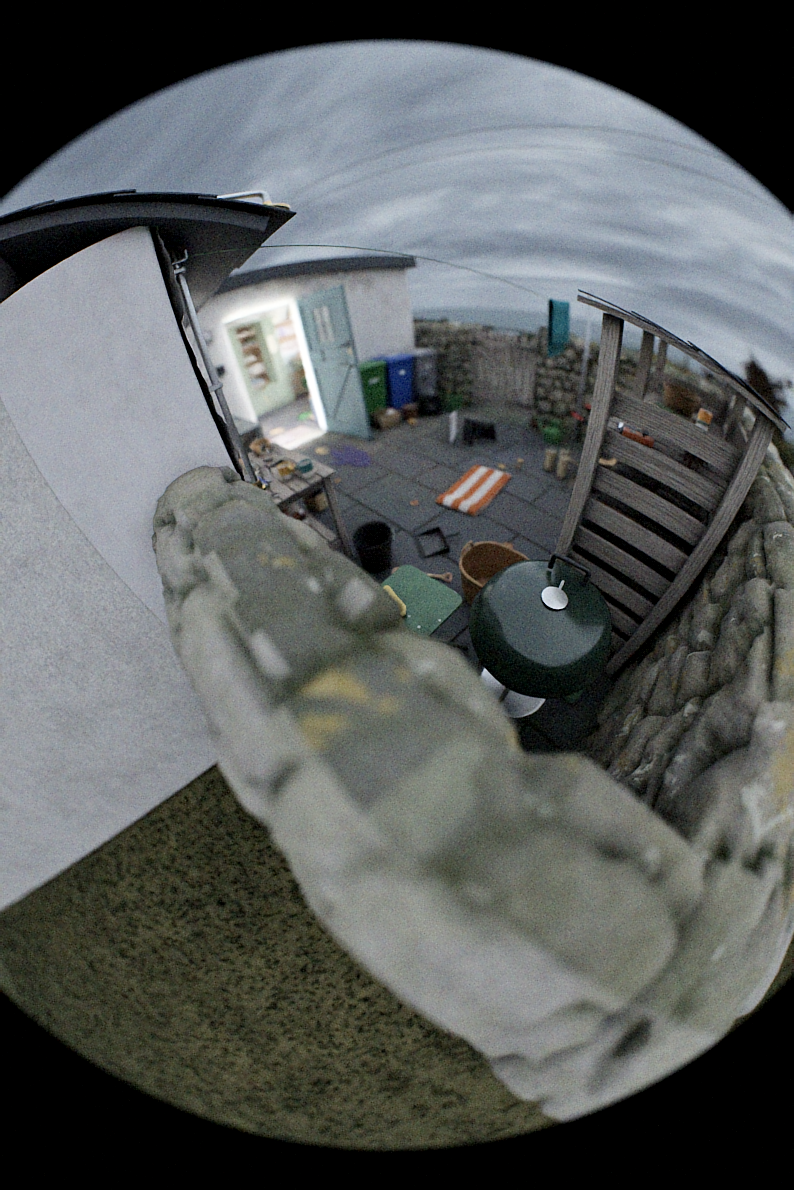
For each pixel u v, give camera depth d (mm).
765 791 131
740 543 540
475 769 220
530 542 2146
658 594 1010
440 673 322
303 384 5931
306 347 3076
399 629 434
